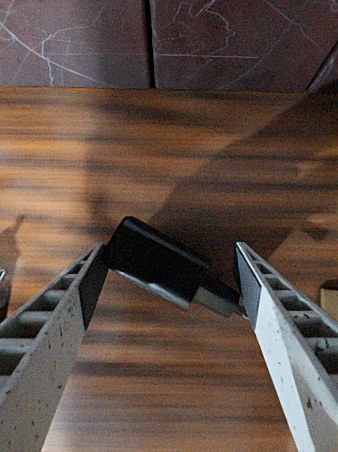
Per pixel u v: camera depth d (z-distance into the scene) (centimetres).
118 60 16.7
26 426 6.5
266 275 10.9
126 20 14.2
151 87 19.2
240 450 14.5
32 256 16.5
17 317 8.4
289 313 8.6
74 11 13.8
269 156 18.2
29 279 16.2
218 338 15.7
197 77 17.9
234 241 16.9
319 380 6.3
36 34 15.1
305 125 18.8
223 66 17.0
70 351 9.4
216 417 14.8
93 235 16.9
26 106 18.8
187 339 15.7
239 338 15.7
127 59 16.6
